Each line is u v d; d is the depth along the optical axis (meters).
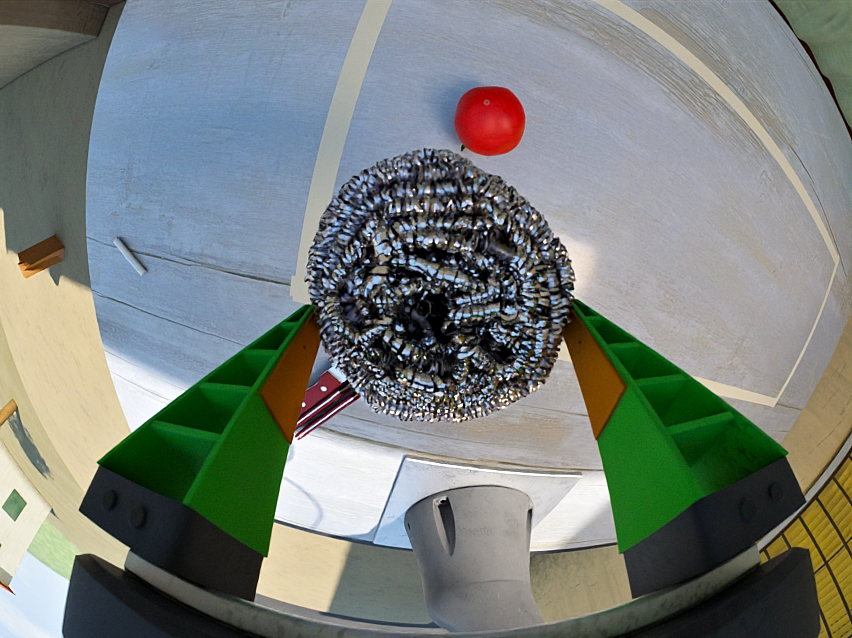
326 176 0.286
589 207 0.298
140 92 0.216
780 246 0.296
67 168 0.858
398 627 4.570
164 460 0.053
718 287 0.333
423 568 0.406
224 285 0.332
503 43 0.227
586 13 0.200
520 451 0.447
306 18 0.209
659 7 0.176
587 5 0.194
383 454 0.446
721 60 0.190
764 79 0.180
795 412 0.504
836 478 0.375
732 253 0.310
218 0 0.179
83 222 1.014
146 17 0.163
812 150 0.205
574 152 0.274
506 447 0.442
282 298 0.341
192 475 0.061
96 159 0.243
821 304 0.340
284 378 0.073
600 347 0.072
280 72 0.235
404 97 0.254
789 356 0.399
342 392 0.372
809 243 0.285
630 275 0.329
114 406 1.584
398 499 0.484
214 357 0.376
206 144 0.261
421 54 0.234
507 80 0.245
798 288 0.327
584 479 0.492
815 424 0.568
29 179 0.802
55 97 0.621
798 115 0.186
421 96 0.254
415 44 0.229
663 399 0.060
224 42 0.209
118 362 0.386
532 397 0.402
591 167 0.279
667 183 0.279
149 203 0.282
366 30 0.220
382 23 0.217
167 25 0.180
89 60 0.599
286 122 0.260
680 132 0.250
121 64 0.188
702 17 0.165
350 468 0.462
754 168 0.251
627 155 0.270
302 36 0.218
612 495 0.058
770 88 0.184
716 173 0.265
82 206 0.975
